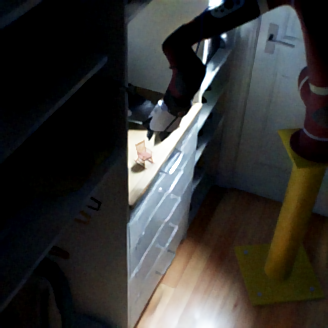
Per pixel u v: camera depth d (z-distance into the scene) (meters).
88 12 1.338
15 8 0.901
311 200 2.258
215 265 2.721
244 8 1.603
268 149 2.866
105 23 1.338
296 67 2.495
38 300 1.588
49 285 1.552
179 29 1.632
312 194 2.230
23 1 0.921
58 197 1.433
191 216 2.855
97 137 1.612
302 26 1.533
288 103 2.637
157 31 2.097
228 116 2.831
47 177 1.431
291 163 2.862
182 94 1.612
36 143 1.540
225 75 2.638
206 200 3.067
